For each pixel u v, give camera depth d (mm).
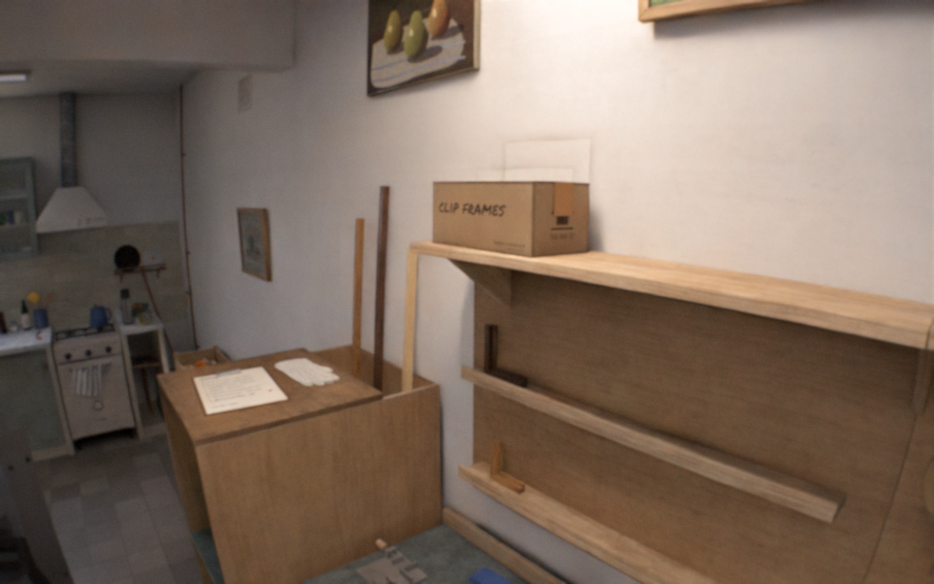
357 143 1666
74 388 3236
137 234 3894
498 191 958
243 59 1854
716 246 844
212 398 1257
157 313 3918
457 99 1274
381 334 1630
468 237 1041
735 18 740
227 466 1101
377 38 1466
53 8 1362
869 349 658
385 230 1573
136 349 4042
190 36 1702
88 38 1469
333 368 1516
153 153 3854
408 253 1464
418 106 1397
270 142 2254
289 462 1202
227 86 2701
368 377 1742
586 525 1089
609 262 881
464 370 1259
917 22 539
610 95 950
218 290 3275
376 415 1342
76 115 3385
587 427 997
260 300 2611
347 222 1782
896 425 635
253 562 1174
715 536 887
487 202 985
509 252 957
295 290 2221
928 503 535
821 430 725
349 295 1841
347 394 1327
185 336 4312
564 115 1039
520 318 1197
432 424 1469
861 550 682
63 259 3531
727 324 830
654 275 757
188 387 1329
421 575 1278
